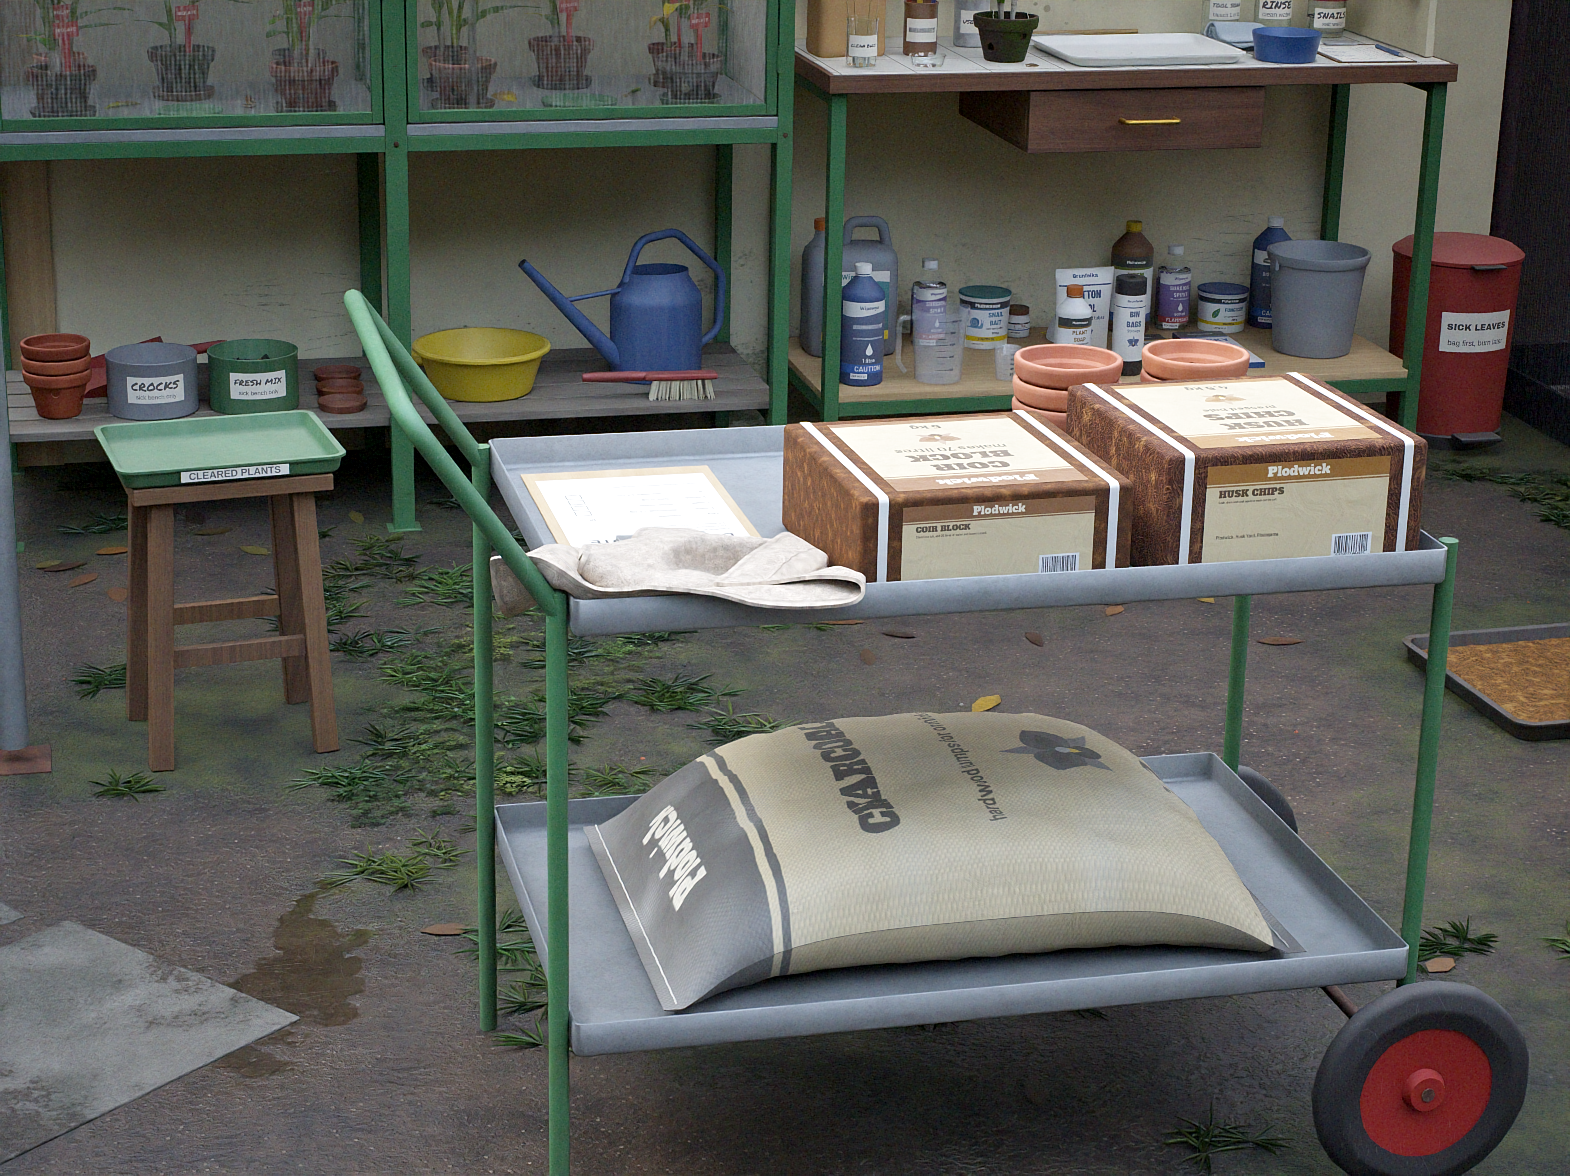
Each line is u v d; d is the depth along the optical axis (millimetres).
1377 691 4889
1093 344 6117
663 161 6099
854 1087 3556
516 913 4005
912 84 5622
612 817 3666
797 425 3248
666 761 4537
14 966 3816
